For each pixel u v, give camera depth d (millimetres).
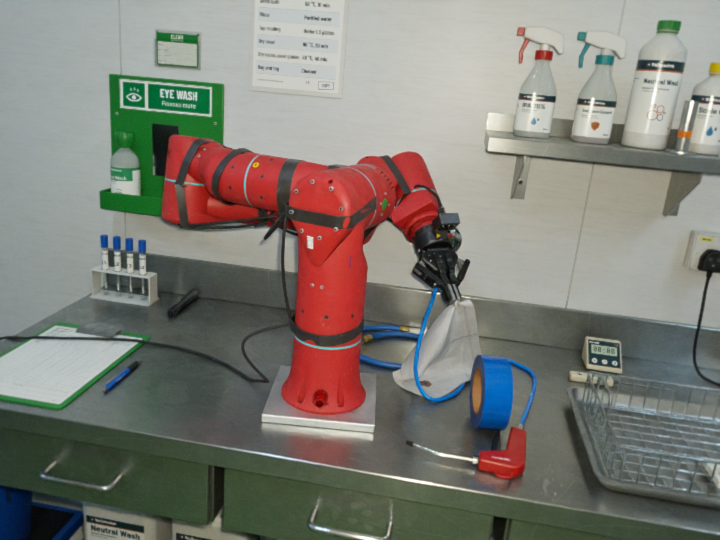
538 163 1425
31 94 1588
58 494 1129
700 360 1466
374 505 1021
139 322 1455
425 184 1335
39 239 1701
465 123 1428
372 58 1423
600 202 1426
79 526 1829
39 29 1538
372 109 1455
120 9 1490
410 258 1539
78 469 1105
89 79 1551
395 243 1535
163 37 1484
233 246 1610
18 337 1316
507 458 1002
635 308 1479
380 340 1470
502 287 1520
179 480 1074
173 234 1629
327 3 1404
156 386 1176
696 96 1230
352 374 1122
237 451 1005
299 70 1455
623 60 1337
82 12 1508
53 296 1744
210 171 1193
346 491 1023
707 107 1215
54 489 1127
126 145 1517
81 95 1567
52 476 1067
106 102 1560
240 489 1057
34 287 1746
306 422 1083
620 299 1479
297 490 1038
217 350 1346
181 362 1279
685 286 1445
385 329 1523
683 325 1451
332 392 1104
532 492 959
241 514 1072
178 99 1518
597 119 1258
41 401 1087
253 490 1053
